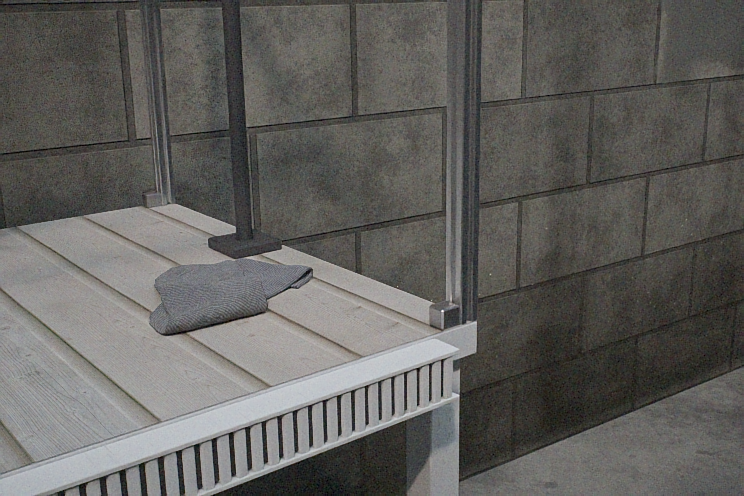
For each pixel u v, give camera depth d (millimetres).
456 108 701
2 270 911
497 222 1818
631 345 2166
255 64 1433
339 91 1535
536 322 1952
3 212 1261
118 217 1123
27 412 596
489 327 1872
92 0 1267
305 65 1486
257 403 610
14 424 580
